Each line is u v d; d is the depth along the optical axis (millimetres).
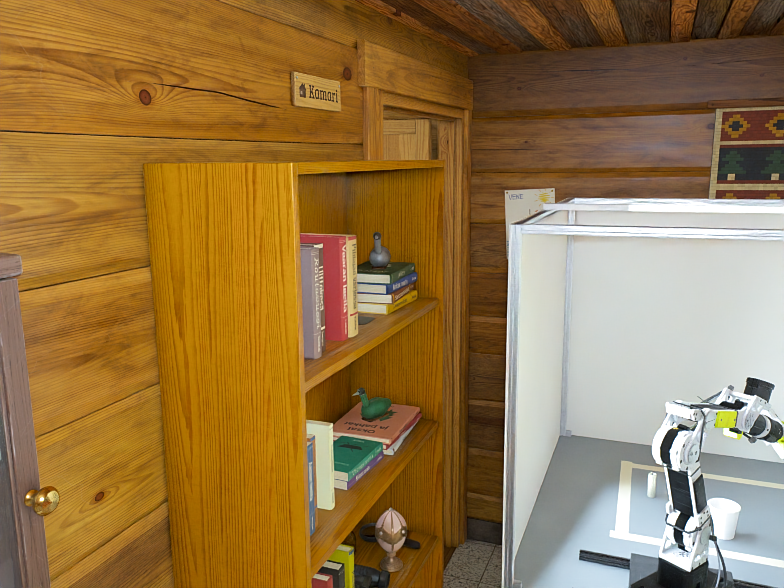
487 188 3077
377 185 1874
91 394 1102
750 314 2292
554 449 2451
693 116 2733
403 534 1814
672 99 2750
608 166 2879
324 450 1432
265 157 1535
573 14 2178
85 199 1068
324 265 1425
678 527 1573
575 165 2925
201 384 1209
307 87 1662
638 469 2296
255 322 1145
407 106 2341
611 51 2798
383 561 1854
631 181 2857
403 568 1848
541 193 2993
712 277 2312
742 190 2710
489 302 3170
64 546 1073
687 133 2752
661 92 2760
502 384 3220
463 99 2888
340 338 1442
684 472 1526
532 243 1767
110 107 1103
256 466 1198
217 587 1280
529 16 2161
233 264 1140
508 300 1538
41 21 977
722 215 2268
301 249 1280
